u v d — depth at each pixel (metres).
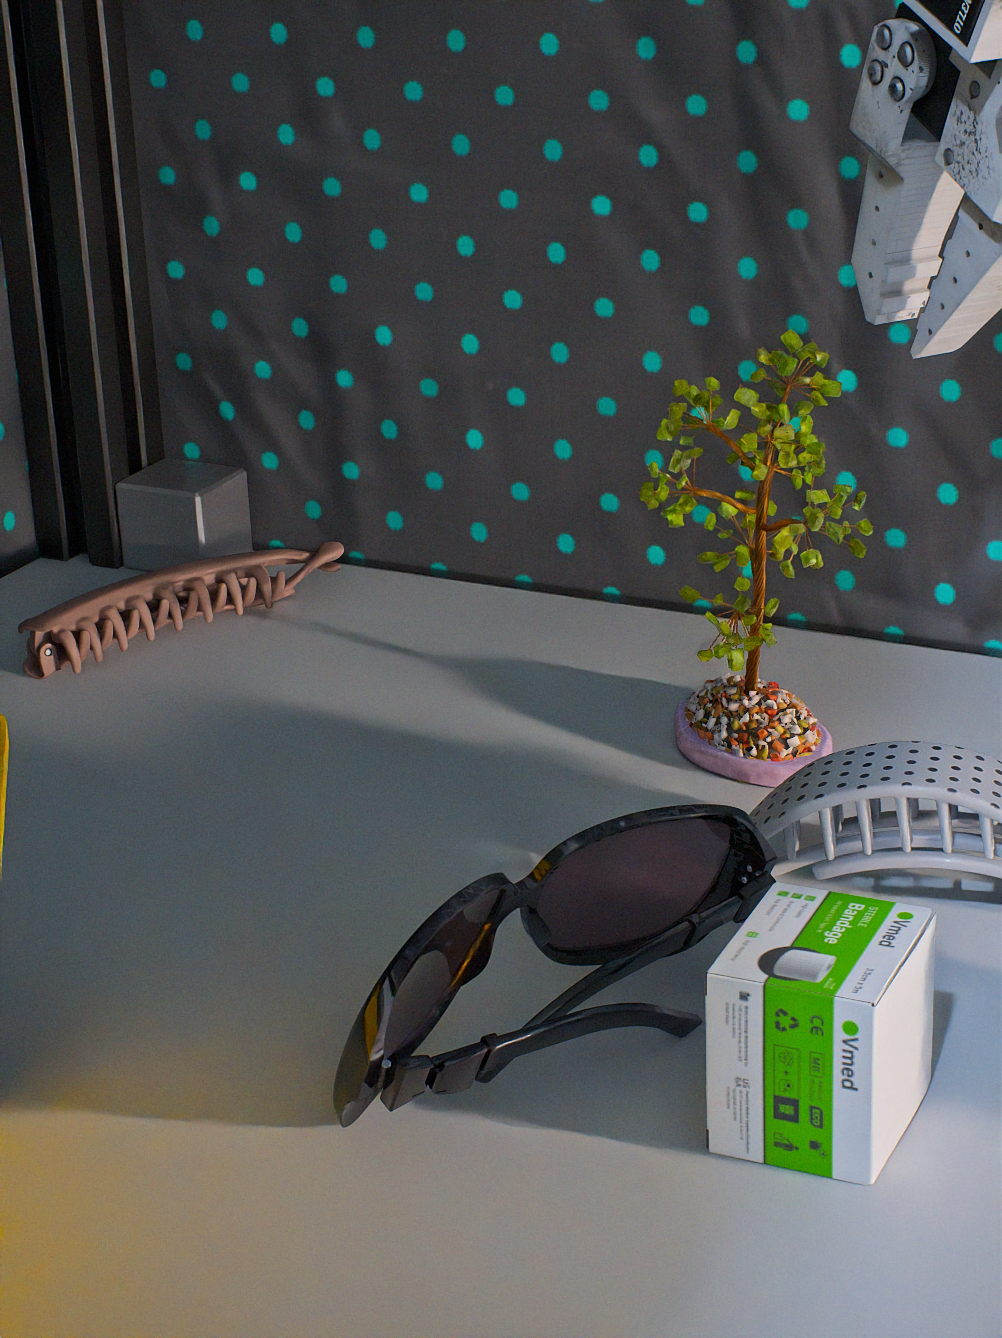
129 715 0.886
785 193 0.877
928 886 0.745
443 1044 0.674
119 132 0.981
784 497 0.919
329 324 0.981
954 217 0.853
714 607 0.948
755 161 0.878
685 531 0.942
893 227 0.701
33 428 1.015
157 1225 0.604
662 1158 0.621
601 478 0.951
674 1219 0.597
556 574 0.975
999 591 0.894
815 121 0.863
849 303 0.881
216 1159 0.628
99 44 0.966
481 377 0.959
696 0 0.867
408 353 0.970
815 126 0.864
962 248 0.676
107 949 0.730
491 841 0.784
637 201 0.904
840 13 0.846
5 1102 0.657
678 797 0.807
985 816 0.705
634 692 0.886
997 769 0.725
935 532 0.897
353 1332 0.563
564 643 0.931
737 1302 0.567
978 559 0.893
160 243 1.004
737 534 0.933
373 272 0.964
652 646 0.925
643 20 0.878
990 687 0.878
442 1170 0.620
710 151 0.884
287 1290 0.578
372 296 0.968
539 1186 0.612
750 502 0.926
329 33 0.936
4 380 1.003
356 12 0.928
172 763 0.847
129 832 0.800
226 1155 0.630
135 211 0.997
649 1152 0.624
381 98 0.936
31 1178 0.624
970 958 0.705
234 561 0.968
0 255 0.990
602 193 0.909
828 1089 0.601
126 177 0.989
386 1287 0.578
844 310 0.883
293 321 0.988
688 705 0.849
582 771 0.828
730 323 0.904
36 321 0.995
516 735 0.857
